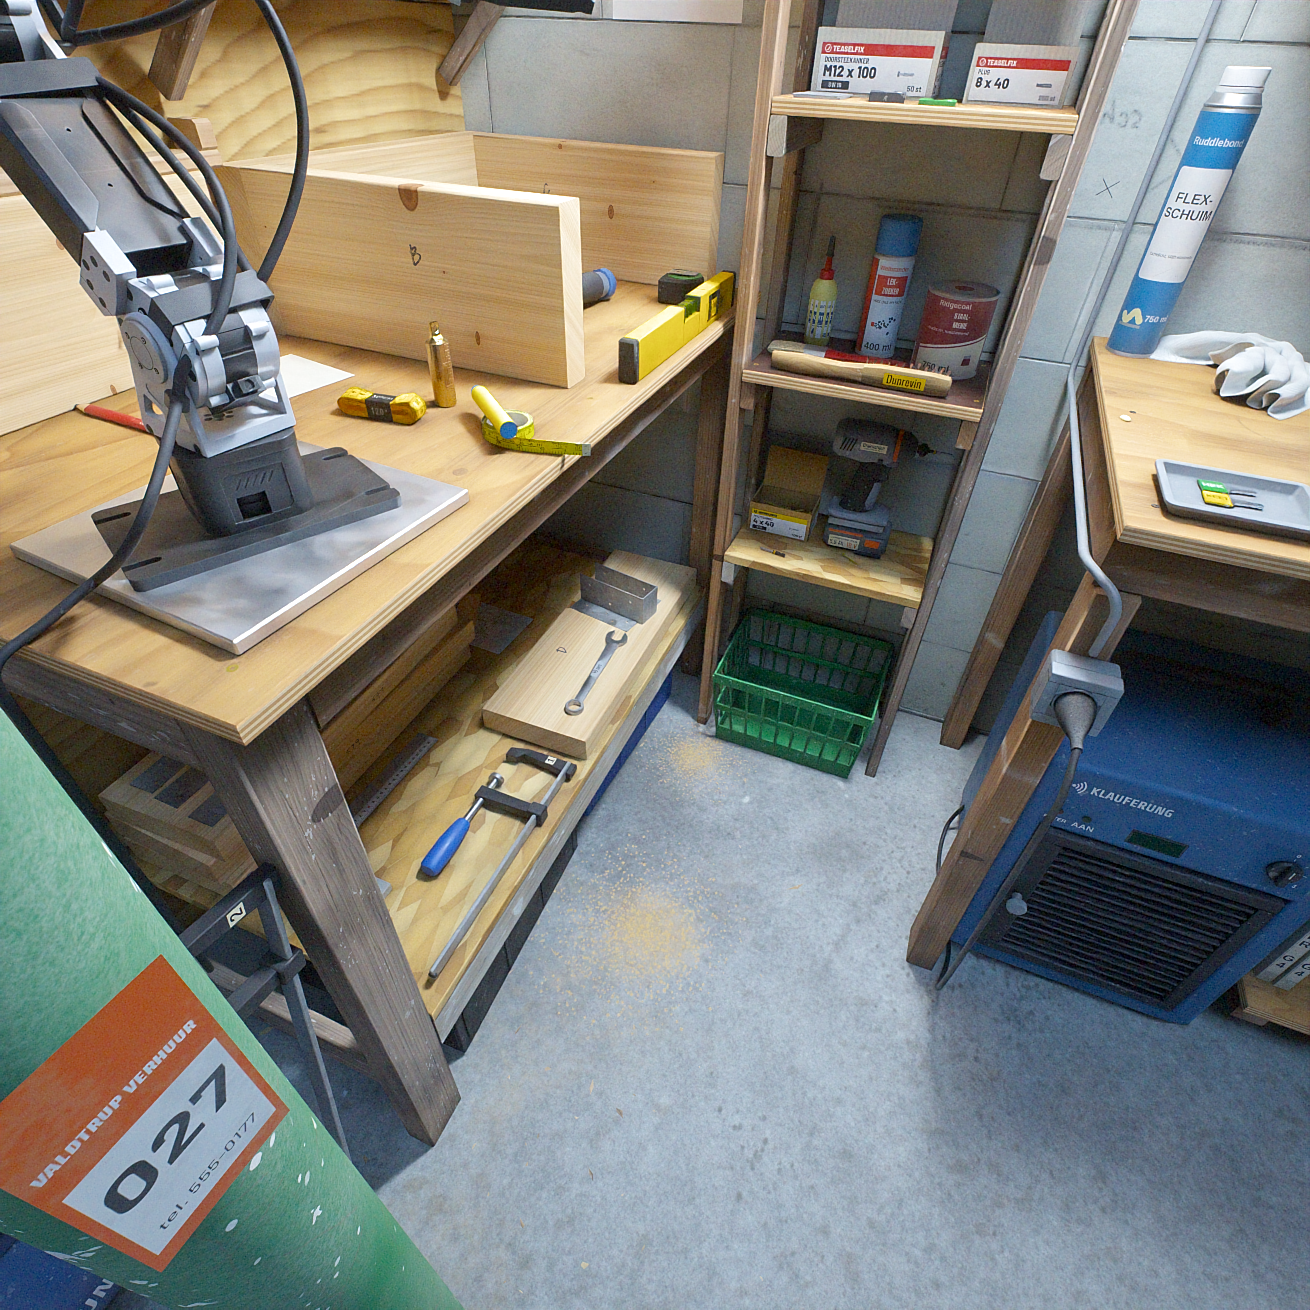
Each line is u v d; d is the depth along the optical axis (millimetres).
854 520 1338
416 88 1186
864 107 894
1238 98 867
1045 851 1030
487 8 1124
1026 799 937
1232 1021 1184
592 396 876
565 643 1371
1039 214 1076
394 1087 886
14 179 467
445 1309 418
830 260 1168
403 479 672
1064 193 869
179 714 468
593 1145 1023
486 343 898
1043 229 898
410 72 1166
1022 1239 958
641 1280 914
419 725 1260
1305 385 902
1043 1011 1187
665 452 1550
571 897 1316
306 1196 234
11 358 732
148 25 481
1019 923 1143
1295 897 921
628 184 1198
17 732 134
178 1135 170
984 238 1118
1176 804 908
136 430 764
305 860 591
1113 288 1093
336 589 557
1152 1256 948
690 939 1262
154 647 502
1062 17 925
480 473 715
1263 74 854
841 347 1239
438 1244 935
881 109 889
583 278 1112
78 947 136
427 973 930
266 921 603
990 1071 1114
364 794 1137
